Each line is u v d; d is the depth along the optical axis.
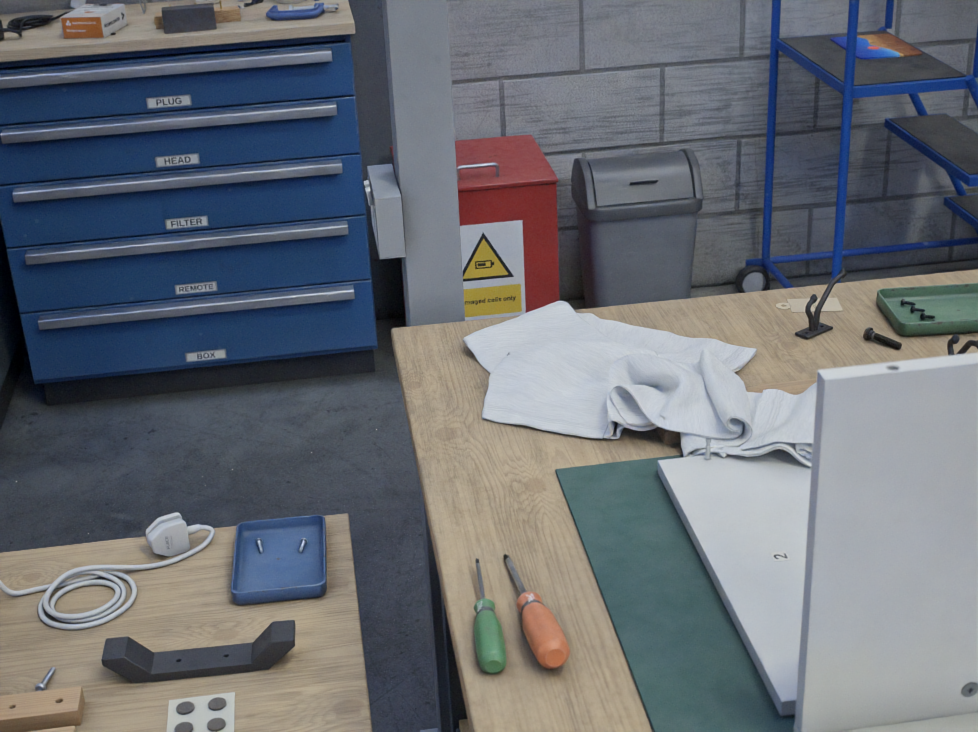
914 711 1.167
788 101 3.995
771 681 1.226
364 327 3.659
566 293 4.151
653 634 1.320
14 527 3.165
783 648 1.266
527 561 1.445
